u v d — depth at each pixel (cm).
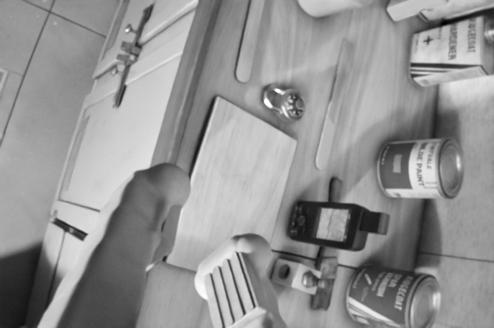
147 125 70.0
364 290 65.1
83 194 92.0
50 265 98.4
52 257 98.8
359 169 70.2
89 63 132.7
